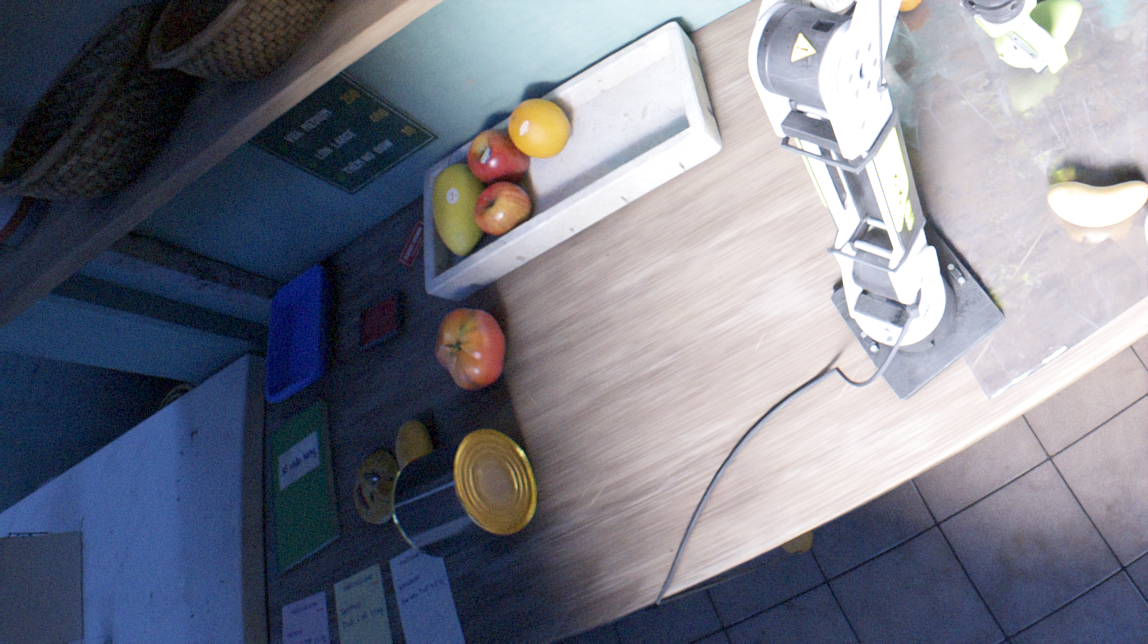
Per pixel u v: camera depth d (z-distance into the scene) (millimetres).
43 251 206
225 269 489
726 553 481
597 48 765
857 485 530
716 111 776
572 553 458
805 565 1075
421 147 651
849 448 551
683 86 735
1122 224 686
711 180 720
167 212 399
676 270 653
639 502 501
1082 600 1048
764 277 652
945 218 693
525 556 447
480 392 546
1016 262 664
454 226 597
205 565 336
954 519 1149
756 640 967
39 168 178
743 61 820
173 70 292
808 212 698
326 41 338
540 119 670
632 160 676
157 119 271
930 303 564
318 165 542
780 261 663
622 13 756
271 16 296
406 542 426
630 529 483
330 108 519
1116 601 1045
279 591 350
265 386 469
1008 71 801
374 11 353
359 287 602
